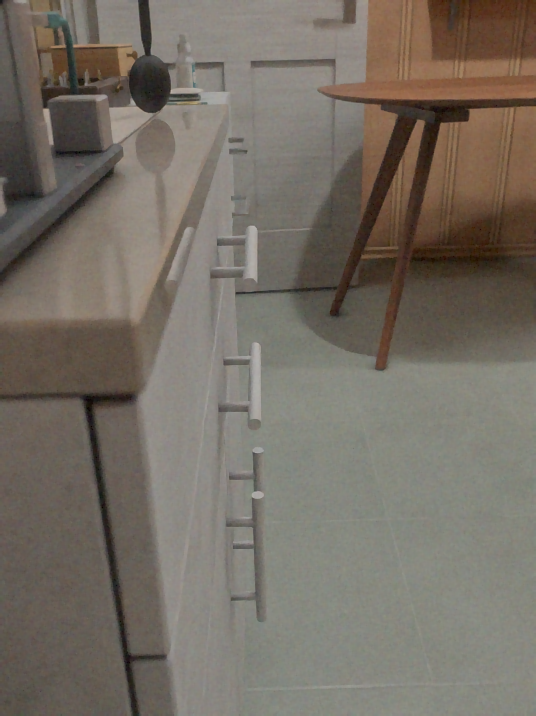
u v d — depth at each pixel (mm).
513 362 2067
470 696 1036
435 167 2853
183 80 1297
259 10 2249
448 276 2797
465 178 2874
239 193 2492
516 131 2797
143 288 252
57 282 260
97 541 263
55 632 282
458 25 2628
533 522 1397
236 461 929
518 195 2908
